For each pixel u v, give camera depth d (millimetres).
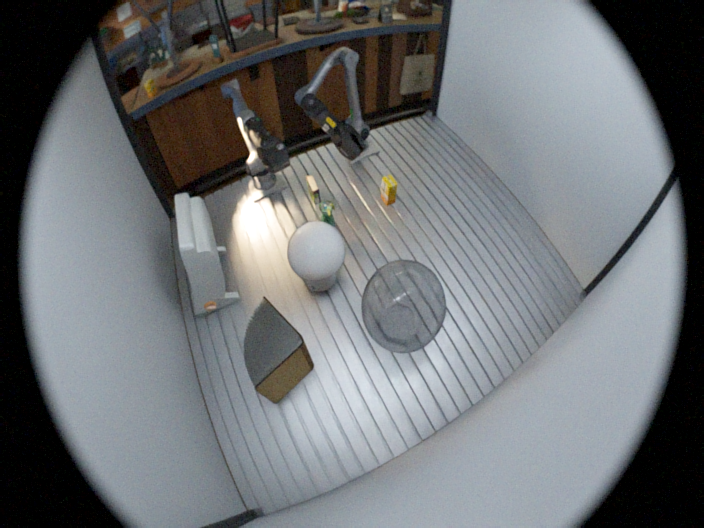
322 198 1278
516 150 1170
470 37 1084
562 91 802
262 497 711
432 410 854
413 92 2604
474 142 1411
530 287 1056
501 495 121
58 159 366
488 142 1317
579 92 731
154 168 1975
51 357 247
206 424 782
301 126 2423
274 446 800
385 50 2186
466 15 1025
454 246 1153
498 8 851
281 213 1241
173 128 1828
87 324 391
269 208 1256
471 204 1262
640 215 659
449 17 1115
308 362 857
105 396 363
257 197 1274
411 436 816
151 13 2538
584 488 64
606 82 596
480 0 903
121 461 313
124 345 514
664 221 327
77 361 318
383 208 1247
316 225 918
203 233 837
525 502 93
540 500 85
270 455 784
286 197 1285
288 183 1336
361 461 781
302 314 1022
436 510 165
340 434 825
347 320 1011
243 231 1199
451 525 123
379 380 909
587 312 560
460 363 926
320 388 909
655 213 571
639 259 374
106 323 467
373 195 1283
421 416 846
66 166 403
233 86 1076
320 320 1011
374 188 1304
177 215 793
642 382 88
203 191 2376
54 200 346
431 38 2240
